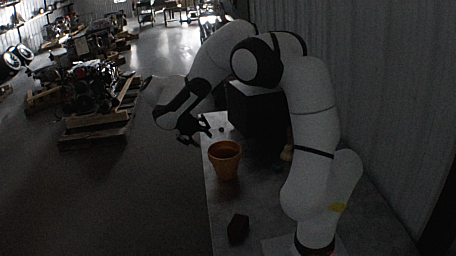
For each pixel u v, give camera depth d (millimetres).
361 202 1082
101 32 5785
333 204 695
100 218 2325
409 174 935
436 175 773
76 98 3280
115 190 2646
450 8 604
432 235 759
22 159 3183
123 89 4048
